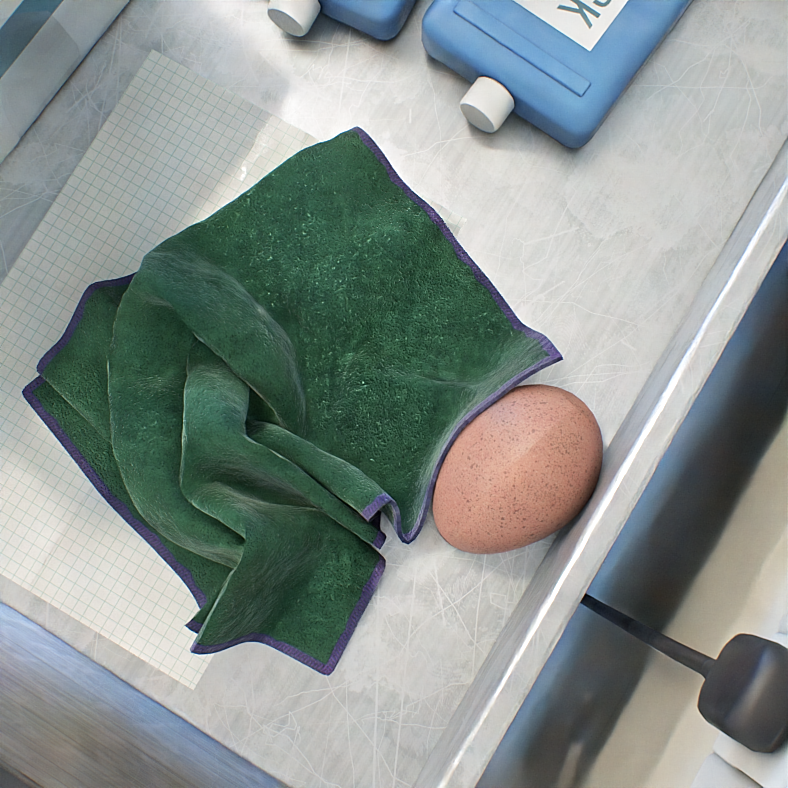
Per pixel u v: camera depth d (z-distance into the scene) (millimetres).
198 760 630
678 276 434
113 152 446
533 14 421
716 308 366
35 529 422
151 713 664
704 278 434
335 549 410
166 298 392
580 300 433
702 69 448
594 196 440
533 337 411
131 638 415
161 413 393
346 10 433
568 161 443
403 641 413
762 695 231
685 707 383
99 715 605
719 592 422
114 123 448
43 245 440
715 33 450
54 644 683
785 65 448
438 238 432
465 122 446
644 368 428
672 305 432
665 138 443
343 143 437
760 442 494
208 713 410
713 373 712
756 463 479
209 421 382
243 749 408
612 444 412
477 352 428
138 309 402
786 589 354
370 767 406
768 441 481
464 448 377
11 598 418
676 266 435
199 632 379
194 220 441
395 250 425
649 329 431
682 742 365
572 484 368
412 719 408
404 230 428
